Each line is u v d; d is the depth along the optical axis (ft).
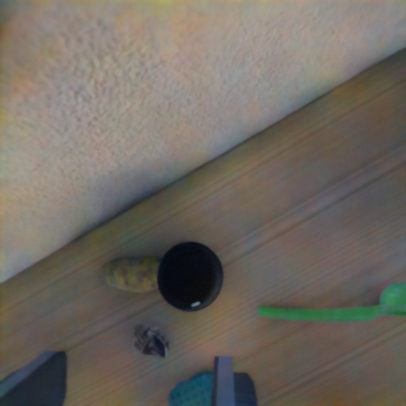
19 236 1.005
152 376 1.091
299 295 1.049
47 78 0.513
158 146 0.921
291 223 1.108
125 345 1.136
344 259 1.044
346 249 1.050
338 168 1.117
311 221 1.095
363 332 0.984
